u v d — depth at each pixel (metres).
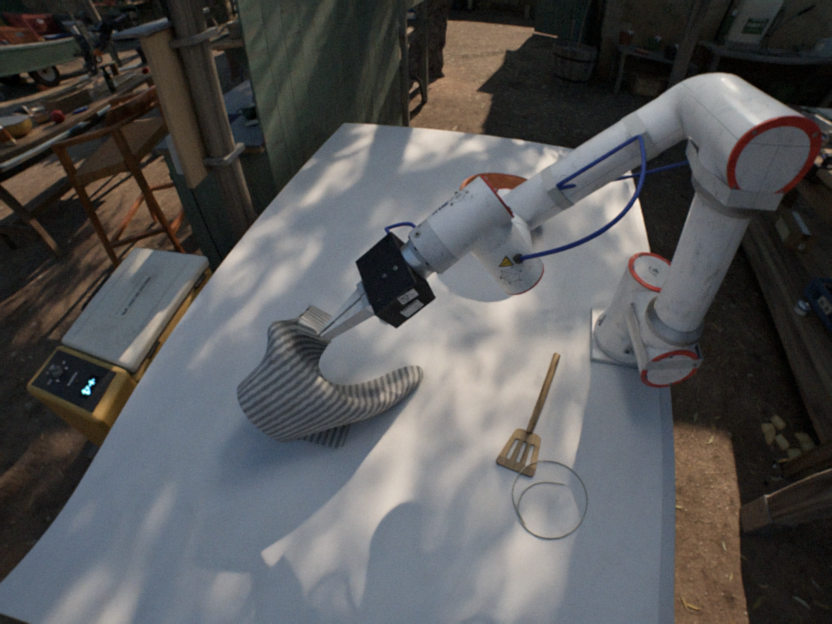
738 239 0.497
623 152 0.580
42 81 5.774
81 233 2.594
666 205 2.612
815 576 1.132
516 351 0.946
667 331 0.658
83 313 1.133
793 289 1.745
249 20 1.088
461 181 1.410
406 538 0.686
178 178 1.595
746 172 0.404
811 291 1.669
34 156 2.804
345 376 0.910
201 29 0.916
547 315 1.014
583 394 0.867
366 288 0.648
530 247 0.655
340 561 0.657
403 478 0.760
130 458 0.764
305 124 1.642
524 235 0.664
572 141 3.187
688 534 1.262
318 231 1.243
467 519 0.706
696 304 0.596
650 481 0.728
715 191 0.454
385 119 2.643
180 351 0.956
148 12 8.677
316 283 1.098
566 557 0.649
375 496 0.737
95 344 1.049
